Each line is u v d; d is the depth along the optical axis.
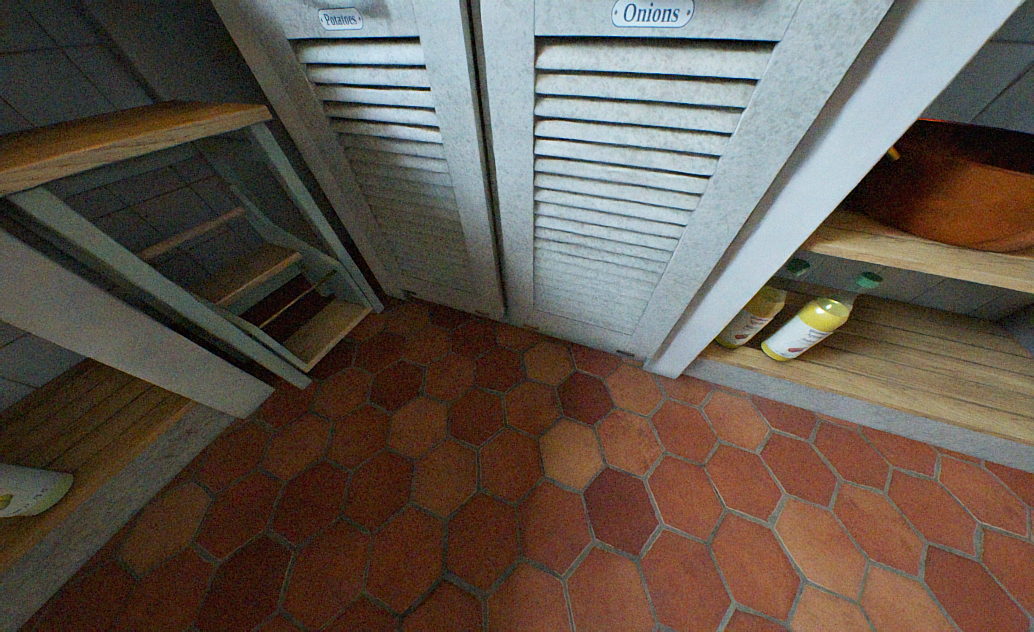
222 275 0.678
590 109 0.361
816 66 0.264
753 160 0.337
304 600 0.469
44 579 0.447
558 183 0.450
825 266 0.820
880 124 0.288
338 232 1.181
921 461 0.623
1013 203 0.331
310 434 0.665
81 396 0.590
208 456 0.627
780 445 0.650
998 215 0.348
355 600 0.472
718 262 0.469
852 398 0.626
